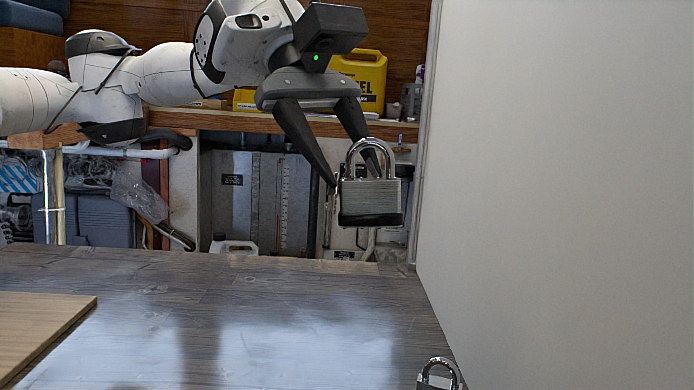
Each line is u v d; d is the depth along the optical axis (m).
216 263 1.099
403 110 2.681
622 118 0.362
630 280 0.340
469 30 0.802
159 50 0.802
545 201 0.482
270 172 2.555
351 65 2.414
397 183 0.497
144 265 1.058
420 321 0.887
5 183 2.085
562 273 0.438
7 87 0.736
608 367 0.360
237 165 2.537
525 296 0.515
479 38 0.742
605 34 0.392
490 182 0.650
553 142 0.472
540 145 0.501
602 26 0.397
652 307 0.316
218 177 2.545
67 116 0.863
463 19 0.846
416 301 0.972
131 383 0.650
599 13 0.403
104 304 0.867
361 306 0.932
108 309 0.849
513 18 0.602
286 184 2.572
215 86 0.824
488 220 0.649
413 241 1.154
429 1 2.683
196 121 2.168
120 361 0.698
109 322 0.805
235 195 2.572
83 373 0.664
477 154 0.716
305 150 0.497
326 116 2.258
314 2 0.474
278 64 0.546
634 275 0.336
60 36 2.616
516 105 0.574
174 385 0.652
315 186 2.172
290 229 2.631
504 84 0.620
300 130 0.499
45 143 1.345
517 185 0.556
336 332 0.825
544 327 0.467
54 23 2.409
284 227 2.625
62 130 1.430
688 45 0.298
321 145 2.228
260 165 2.544
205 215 2.449
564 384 0.423
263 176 2.558
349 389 0.670
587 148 0.409
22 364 0.661
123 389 0.636
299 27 0.495
